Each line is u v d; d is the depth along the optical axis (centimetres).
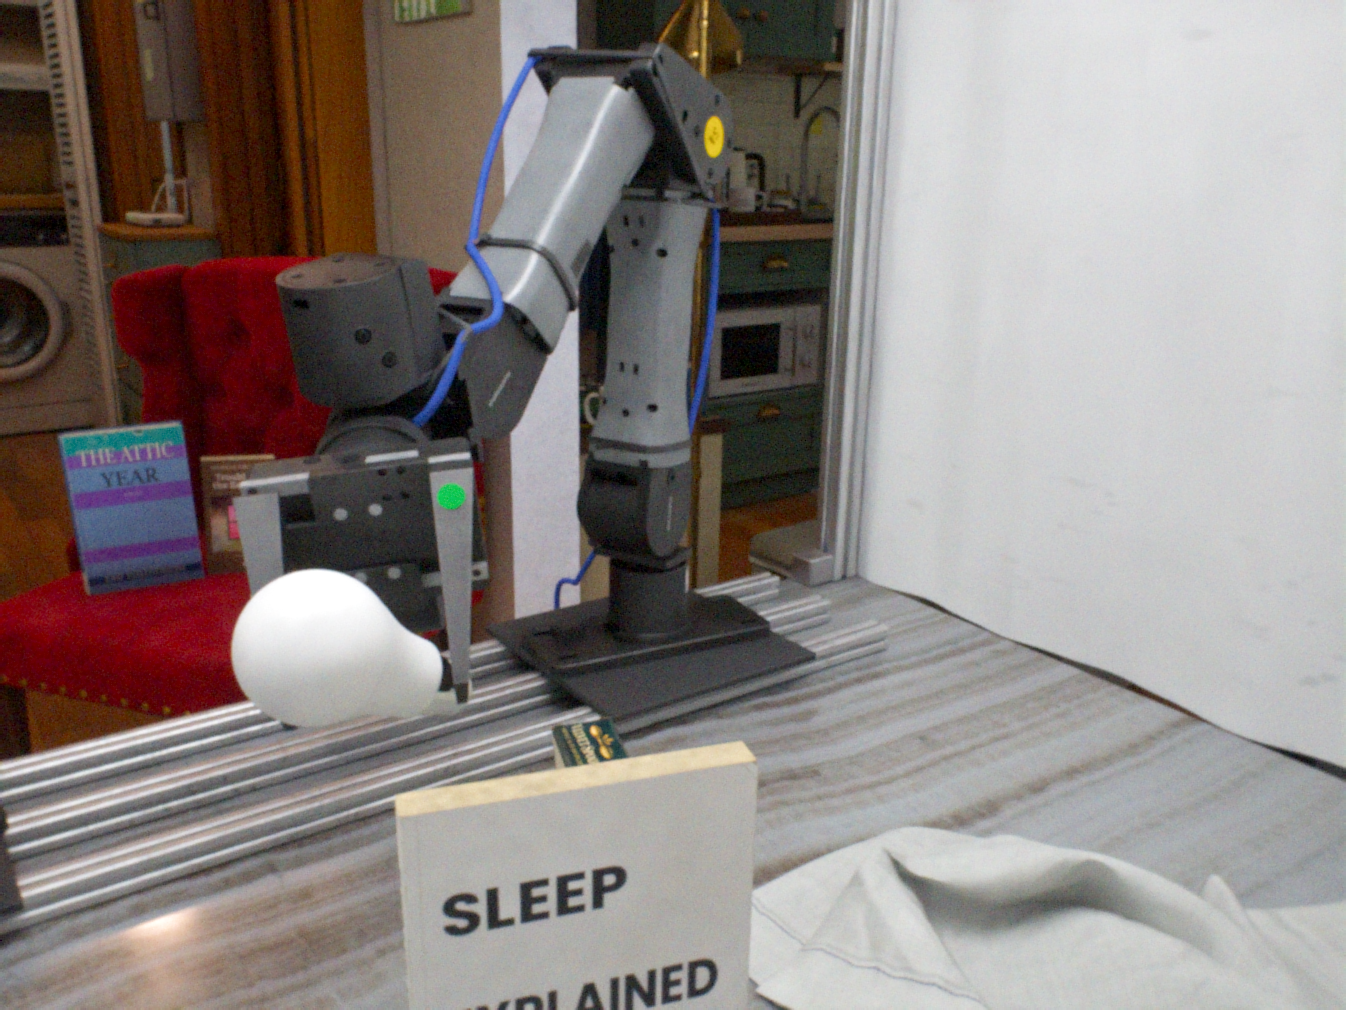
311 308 54.8
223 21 287.8
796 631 99.6
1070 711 86.3
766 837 69.8
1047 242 89.7
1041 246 90.2
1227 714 83.8
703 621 92.0
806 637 98.4
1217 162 79.1
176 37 291.7
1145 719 85.3
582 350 389.6
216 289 195.5
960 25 94.0
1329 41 71.1
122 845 64.2
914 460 105.4
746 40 358.1
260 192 302.1
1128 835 70.7
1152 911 57.9
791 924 61.6
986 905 62.2
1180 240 82.5
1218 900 61.3
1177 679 87.6
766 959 58.9
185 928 60.7
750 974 57.8
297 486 51.1
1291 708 80.7
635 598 86.8
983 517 99.5
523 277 66.0
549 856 40.3
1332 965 58.7
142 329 192.2
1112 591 91.7
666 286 80.1
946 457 102.7
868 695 88.2
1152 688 89.7
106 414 424.4
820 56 376.4
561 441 197.3
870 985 55.2
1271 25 74.3
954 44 94.7
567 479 199.9
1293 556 78.3
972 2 92.7
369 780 71.7
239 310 195.7
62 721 231.9
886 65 98.5
